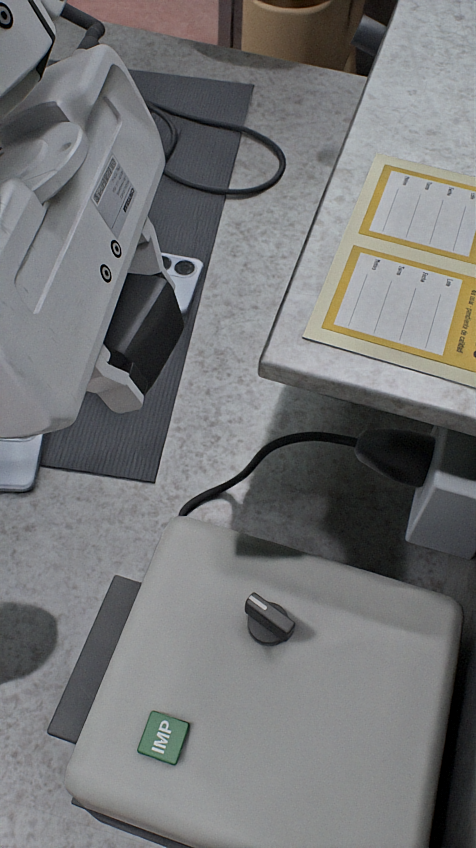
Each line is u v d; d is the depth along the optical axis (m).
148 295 0.377
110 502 0.640
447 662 0.426
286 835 0.376
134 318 0.368
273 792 0.386
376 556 0.620
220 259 0.799
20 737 0.537
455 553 0.522
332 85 0.974
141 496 0.644
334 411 0.697
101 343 0.323
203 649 0.425
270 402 0.701
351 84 0.976
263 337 0.743
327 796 0.386
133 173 0.374
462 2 0.581
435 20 0.566
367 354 0.389
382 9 1.462
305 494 0.649
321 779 0.390
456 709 0.451
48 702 0.550
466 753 0.403
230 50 1.010
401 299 0.410
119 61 0.366
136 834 0.480
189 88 0.956
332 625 0.435
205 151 0.890
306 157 0.894
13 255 0.278
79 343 0.306
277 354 0.389
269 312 0.760
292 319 0.402
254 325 0.751
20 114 0.336
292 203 0.849
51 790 0.519
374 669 0.422
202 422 0.686
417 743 0.401
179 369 0.715
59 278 0.302
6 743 0.534
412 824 0.380
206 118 0.913
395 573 0.613
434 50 0.544
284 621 0.411
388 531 0.633
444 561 0.620
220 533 0.465
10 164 0.316
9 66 0.262
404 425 0.691
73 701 0.470
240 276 0.786
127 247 0.355
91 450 0.663
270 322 0.753
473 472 0.467
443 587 0.607
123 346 0.359
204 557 0.455
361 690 0.415
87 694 0.472
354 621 0.436
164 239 0.808
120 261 0.347
